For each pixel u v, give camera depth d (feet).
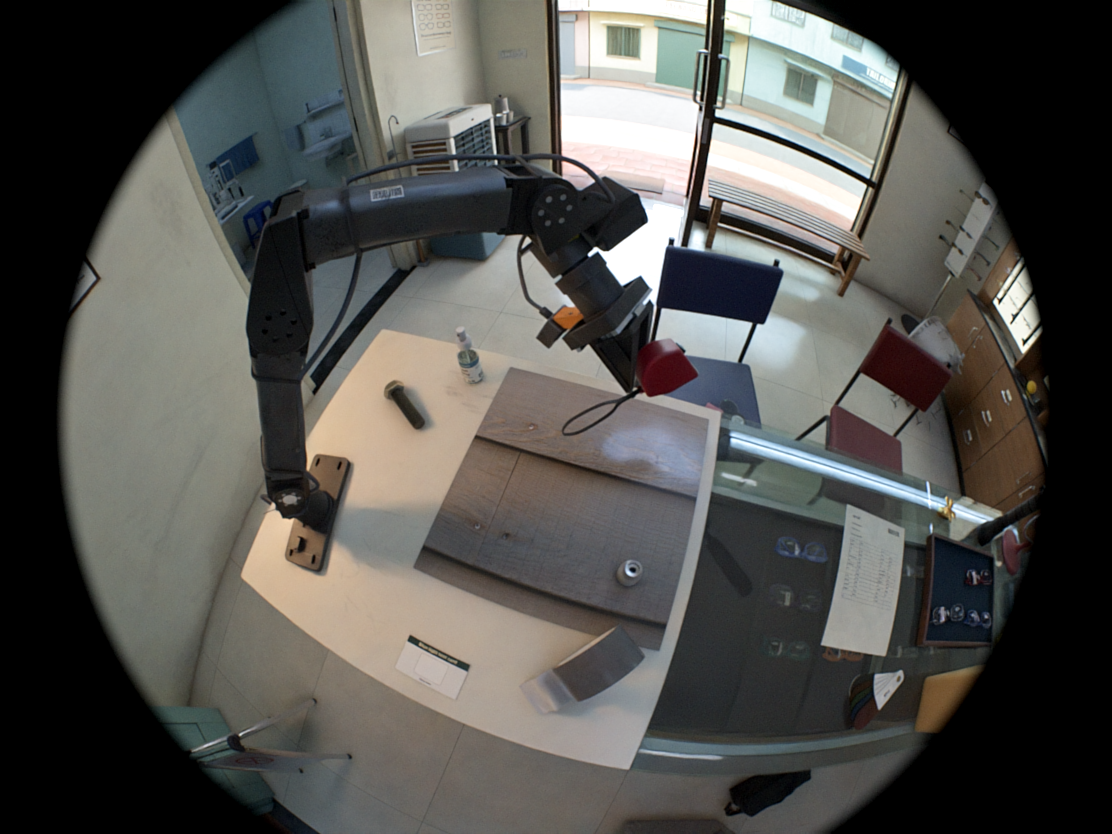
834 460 1.789
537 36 5.290
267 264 0.657
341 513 1.679
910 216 5.120
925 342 4.584
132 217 1.489
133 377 2.214
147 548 2.504
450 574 1.529
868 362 3.135
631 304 1.288
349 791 2.480
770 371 5.860
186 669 2.749
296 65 5.731
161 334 2.538
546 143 8.005
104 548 1.721
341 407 2.022
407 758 2.951
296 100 7.089
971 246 3.624
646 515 1.654
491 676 1.299
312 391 5.880
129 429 2.243
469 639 1.385
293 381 0.964
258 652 3.459
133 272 1.811
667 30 19.837
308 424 5.510
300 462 1.214
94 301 1.370
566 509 1.682
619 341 1.381
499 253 7.714
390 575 1.525
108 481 1.896
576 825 2.456
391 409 2.003
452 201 0.865
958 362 4.152
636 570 1.420
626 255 7.584
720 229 8.407
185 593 3.142
